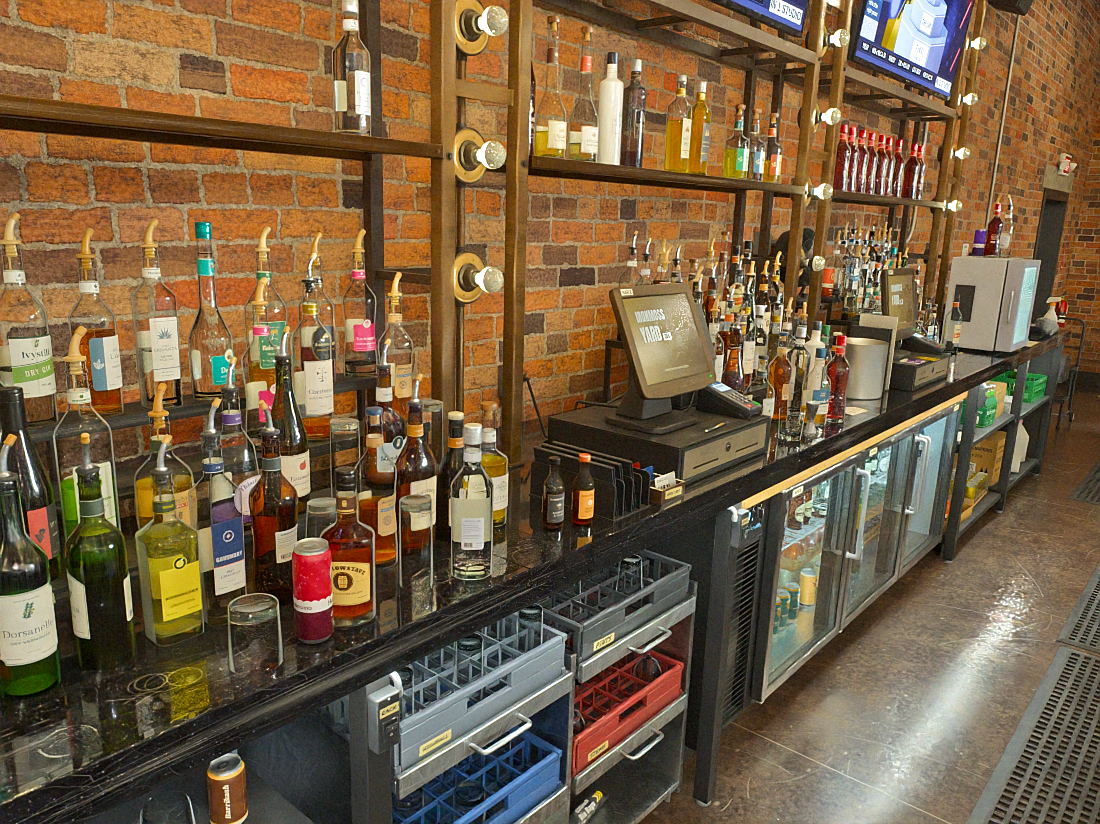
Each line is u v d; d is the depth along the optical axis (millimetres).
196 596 1259
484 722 1688
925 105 4074
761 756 2720
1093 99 8900
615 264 2915
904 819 2450
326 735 1611
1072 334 9706
